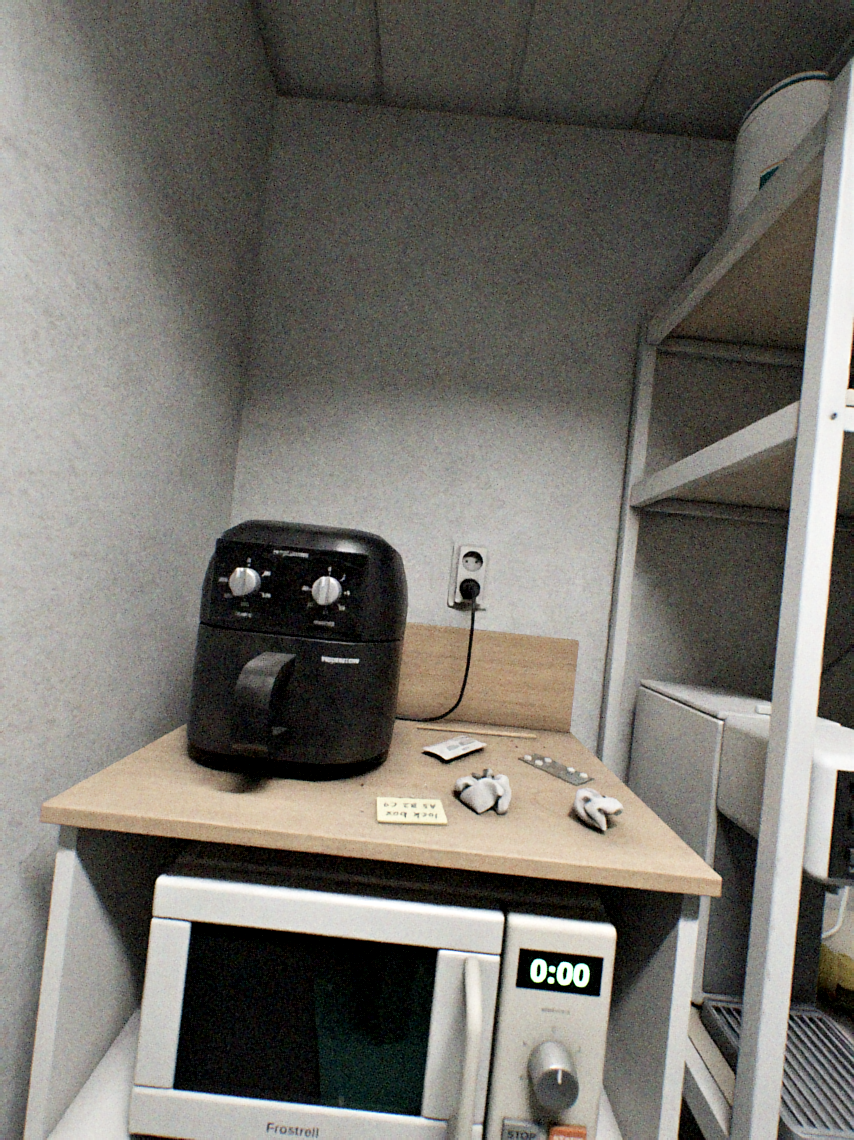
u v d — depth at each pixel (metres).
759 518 0.780
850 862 0.401
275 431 0.817
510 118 0.823
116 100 0.456
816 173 0.458
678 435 0.813
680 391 0.814
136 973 0.530
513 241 0.819
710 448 0.561
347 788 0.479
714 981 0.546
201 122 0.603
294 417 0.817
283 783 0.475
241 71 0.690
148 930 0.547
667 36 0.682
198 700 0.486
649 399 0.777
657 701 0.698
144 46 0.487
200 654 0.492
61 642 0.460
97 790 0.421
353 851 0.387
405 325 0.818
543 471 0.813
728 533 0.810
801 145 0.461
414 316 0.818
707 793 0.561
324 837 0.387
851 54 0.680
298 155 0.823
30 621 0.421
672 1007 0.403
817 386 0.406
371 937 0.409
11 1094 0.457
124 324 0.501
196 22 0.570
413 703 0.779
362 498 0.814
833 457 0.399
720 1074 0.477
